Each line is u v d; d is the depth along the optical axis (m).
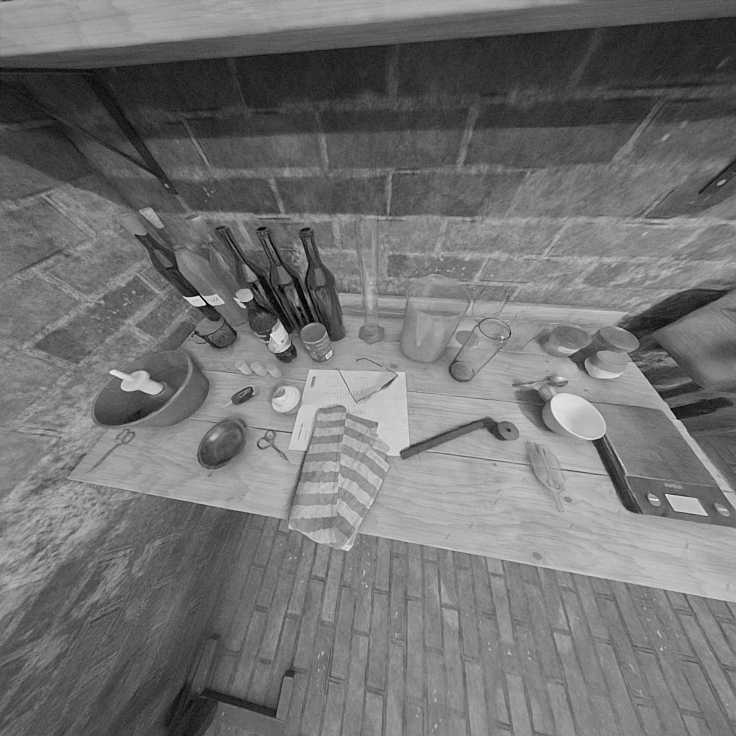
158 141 0.369
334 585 0.873
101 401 0.405
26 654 0.383
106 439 0.441
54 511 0.402
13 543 0.359
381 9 0.144
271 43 0.200
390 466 0.390
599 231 0.398
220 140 0.355
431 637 0.783
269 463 0.401
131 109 0.338
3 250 0.325
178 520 0.658
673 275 0.451
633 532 0.322
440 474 0.379
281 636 0.799
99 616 0.484
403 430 0.427
